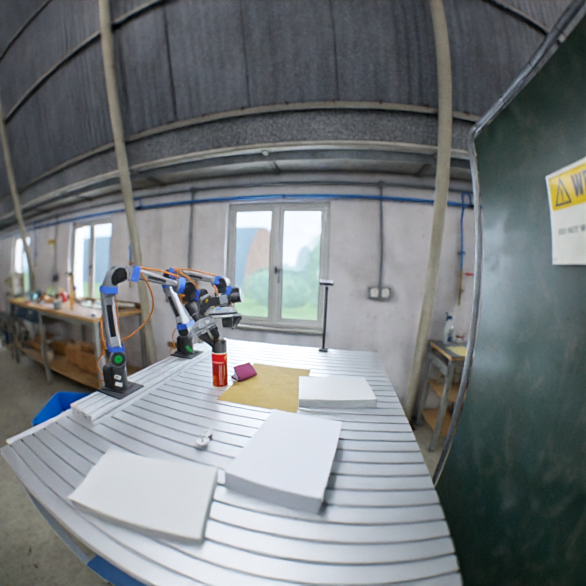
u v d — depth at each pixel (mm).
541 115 317
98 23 990
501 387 552
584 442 178
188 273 1171
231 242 2267
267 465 479
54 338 2459
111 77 1307
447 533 274
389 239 1958
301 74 1342
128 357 2544
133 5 935
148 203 2373
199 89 1480
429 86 1209
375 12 970
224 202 2207
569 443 225
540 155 373
